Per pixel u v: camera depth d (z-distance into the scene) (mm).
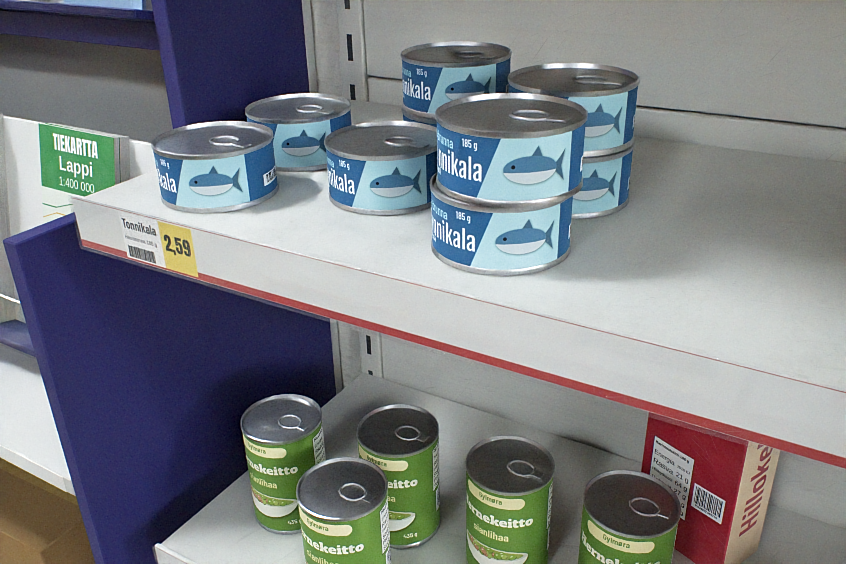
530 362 413
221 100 757
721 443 627
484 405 901
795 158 615
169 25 686
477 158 417
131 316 719
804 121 610
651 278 438
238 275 508
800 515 741
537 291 427
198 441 834
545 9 680
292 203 556
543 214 434
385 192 524
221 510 767
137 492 773
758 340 377
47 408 824
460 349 435
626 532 586
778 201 536
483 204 427
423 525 713
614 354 384
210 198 538
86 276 668
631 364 382
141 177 615
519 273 444
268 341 899
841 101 591
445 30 738
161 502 805
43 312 639
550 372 409
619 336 379
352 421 889
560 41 685
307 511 611
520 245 437
